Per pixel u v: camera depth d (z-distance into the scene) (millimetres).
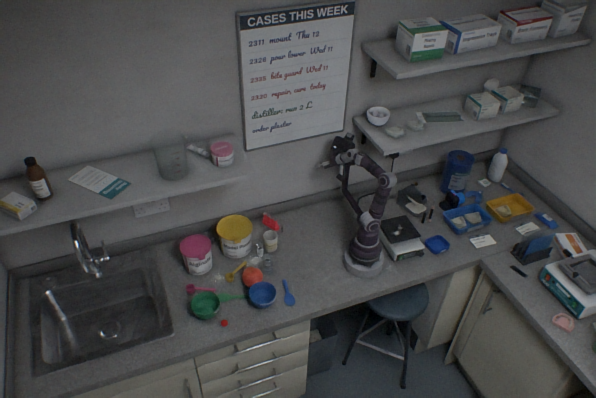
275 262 2151
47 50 1540
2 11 1428
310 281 2077
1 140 1668
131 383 1879
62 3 1472
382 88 2141
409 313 2277
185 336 1871
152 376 1901
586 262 2055
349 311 3056
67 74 1610
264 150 2118
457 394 2671
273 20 1743
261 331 1910
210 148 1916
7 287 1956
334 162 2046
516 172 2610
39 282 2044
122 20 1566
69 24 1516
